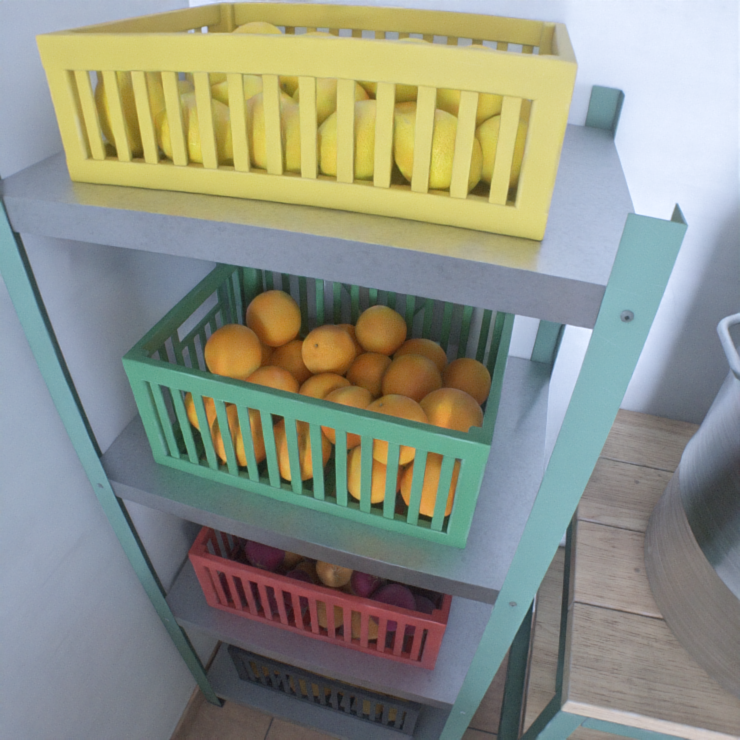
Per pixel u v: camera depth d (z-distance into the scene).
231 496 0.654
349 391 0.645
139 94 0.386
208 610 0.909
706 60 0.572
